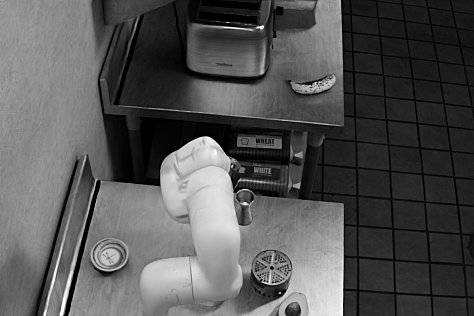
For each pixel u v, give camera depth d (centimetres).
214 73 206.5
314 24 225.4
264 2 201.6
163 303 113.6
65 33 155.8
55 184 160.3
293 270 170.0
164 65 210.7
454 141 316.1
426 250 278.1
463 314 259.6
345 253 276.4
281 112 200.1
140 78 206.9
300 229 177.7
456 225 286.3
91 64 183.6
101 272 167.6
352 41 357.1
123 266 168.9
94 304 162.0
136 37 218.4
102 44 193.6
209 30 194.9
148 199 181.9
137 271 168.2
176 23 222.1
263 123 200.0
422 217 288.5
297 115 199.6
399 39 359.7
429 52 354.5
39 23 136.3
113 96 201.4
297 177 266.7
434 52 354.8
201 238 109.4
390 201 293.5
